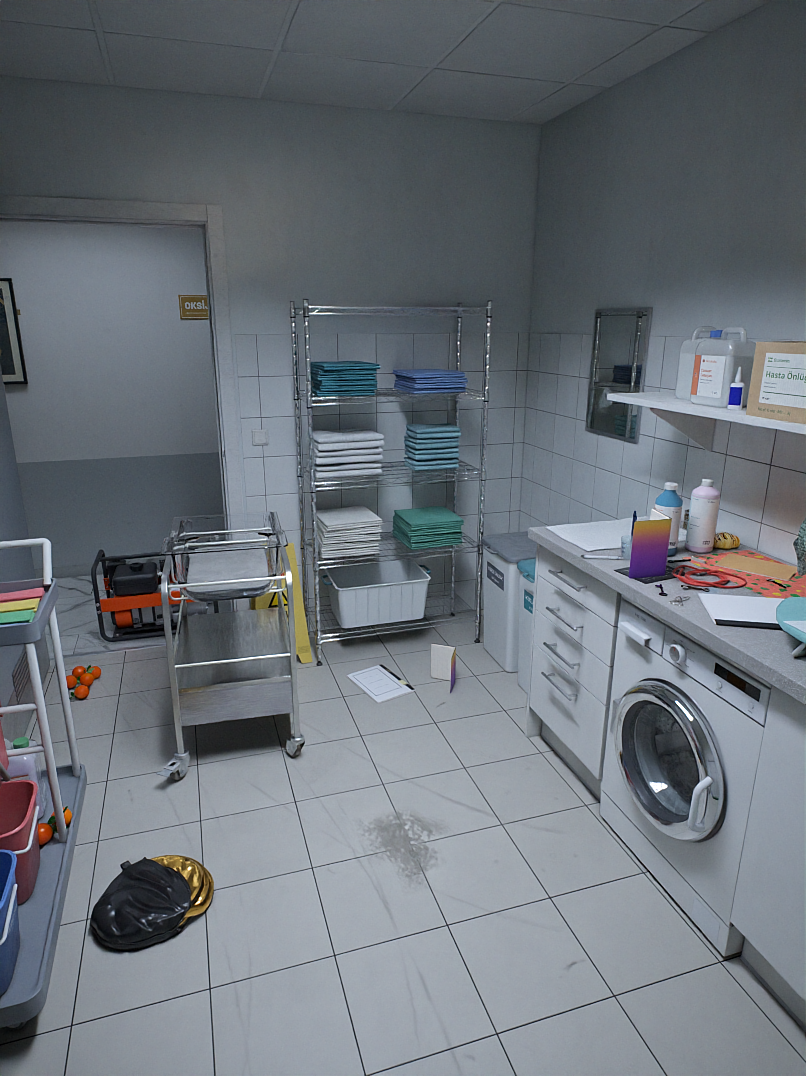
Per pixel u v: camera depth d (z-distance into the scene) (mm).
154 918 1914
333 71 2701
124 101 2897
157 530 4764
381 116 3209
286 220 3213
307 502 3624
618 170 2891
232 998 1756
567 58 2572
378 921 1981
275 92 2946
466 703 3116
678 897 2014
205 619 3134
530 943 1911
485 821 2378
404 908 2025
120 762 2701
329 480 3626
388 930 1952
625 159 2841
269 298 3288
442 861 2202
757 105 2198
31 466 4414
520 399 3822
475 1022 1695
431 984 1793
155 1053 1624
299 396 3427
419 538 3479
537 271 3598
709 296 2466
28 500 4465
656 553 2065
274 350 3358
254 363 3347
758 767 1657
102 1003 1744
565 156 3257
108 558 3767
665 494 2236
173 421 4595
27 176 2871
